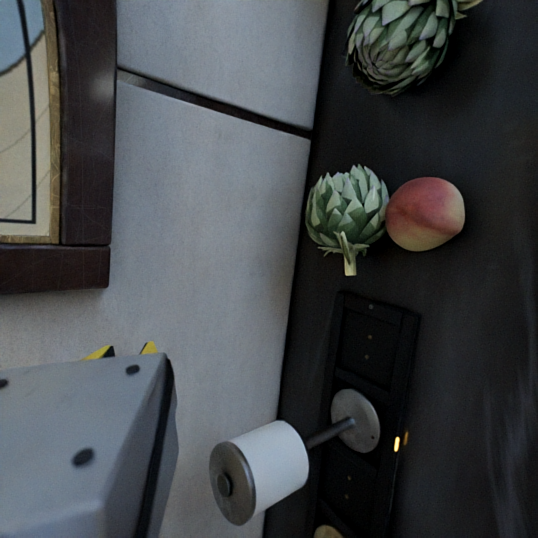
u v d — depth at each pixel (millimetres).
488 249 415
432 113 458
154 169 437
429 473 470
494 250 411
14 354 382
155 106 425
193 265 494
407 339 469
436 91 455
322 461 578
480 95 420
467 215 430
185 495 561
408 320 467
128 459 129
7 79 327
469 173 428
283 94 539
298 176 589
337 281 568
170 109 436
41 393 162
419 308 473
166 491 175
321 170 588
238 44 478
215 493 405
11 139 334
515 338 398
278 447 402
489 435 420
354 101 541
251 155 522
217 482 390
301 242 623
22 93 334
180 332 501
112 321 438
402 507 499
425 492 475
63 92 339
